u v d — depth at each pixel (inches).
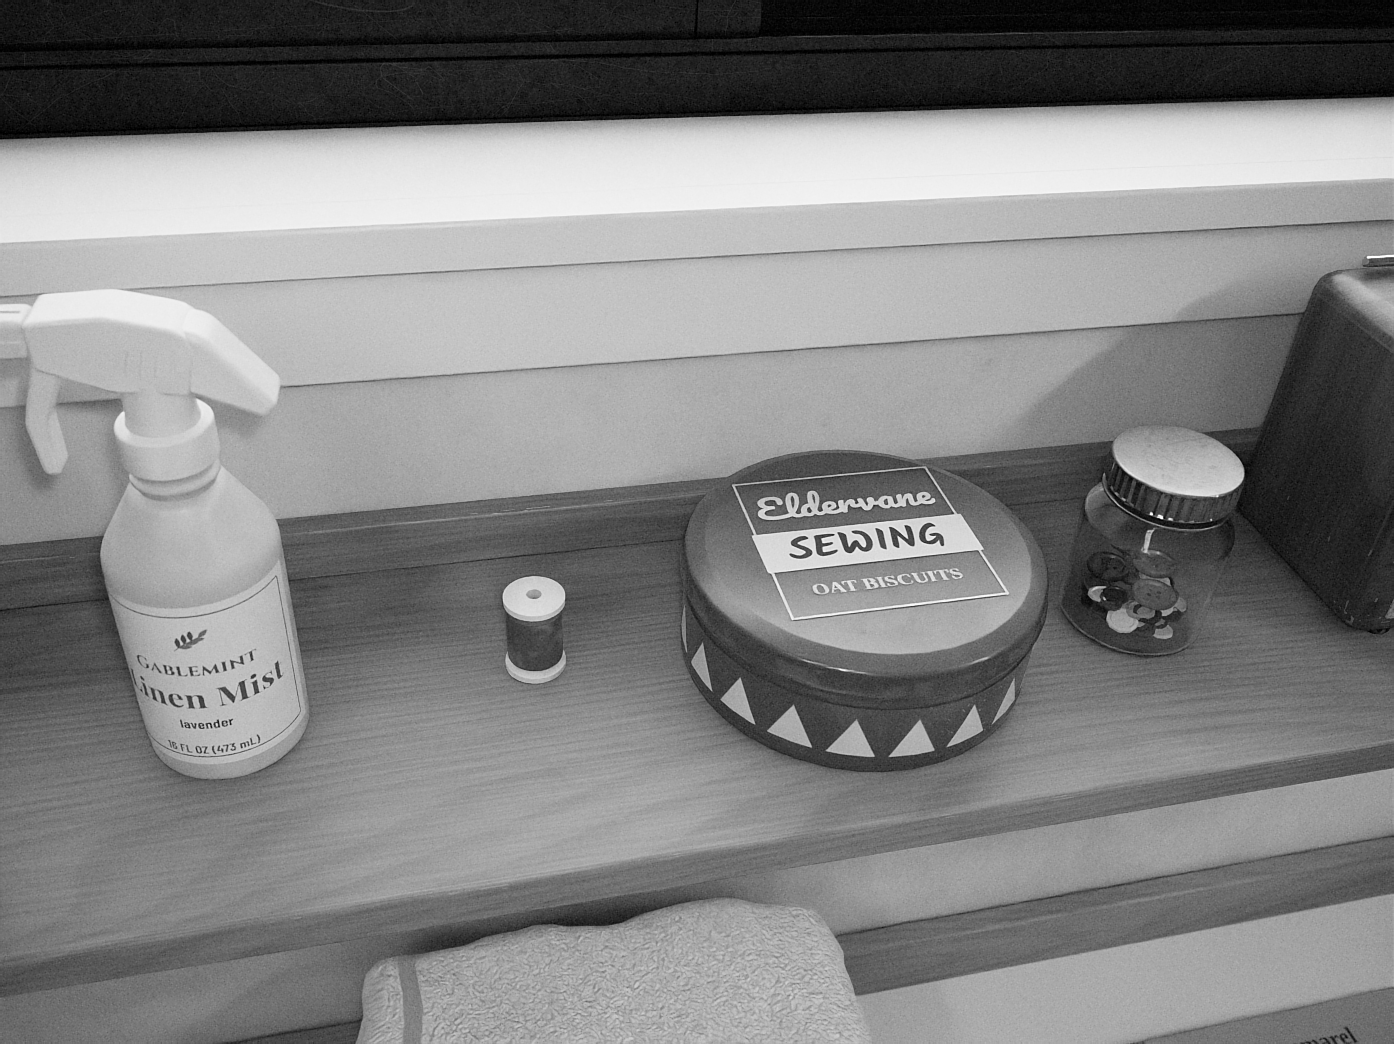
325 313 22.78
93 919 19.39
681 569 23.53
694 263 23.91
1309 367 25.92
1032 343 27.45
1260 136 27.41
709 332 24.86
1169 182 25.07
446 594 25.72
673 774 22.32
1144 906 40.46
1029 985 40.31
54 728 22.35
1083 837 38.93
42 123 23.74
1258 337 28.85
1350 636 26.26
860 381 26.98
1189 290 27.00
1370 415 24.44
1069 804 22.68
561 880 20.61
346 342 23.20
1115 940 41.27
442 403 24.94
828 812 21.85
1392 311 24.12
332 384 24.15
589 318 24.07
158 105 24.03
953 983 40.22
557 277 23.42
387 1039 29.73
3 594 24.37
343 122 25.02
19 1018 32.50
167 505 18.95
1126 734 23.70
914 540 23.65
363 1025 30.53
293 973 33.98
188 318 17.95
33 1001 32.25
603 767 22.36
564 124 25.66
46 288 20.88
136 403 18.10
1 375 22.05
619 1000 30.88
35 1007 32.39
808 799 22.05
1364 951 42.00
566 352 24.38
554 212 22.35
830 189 23.84
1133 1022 39.48
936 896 38.94
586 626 25.20
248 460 24.68
